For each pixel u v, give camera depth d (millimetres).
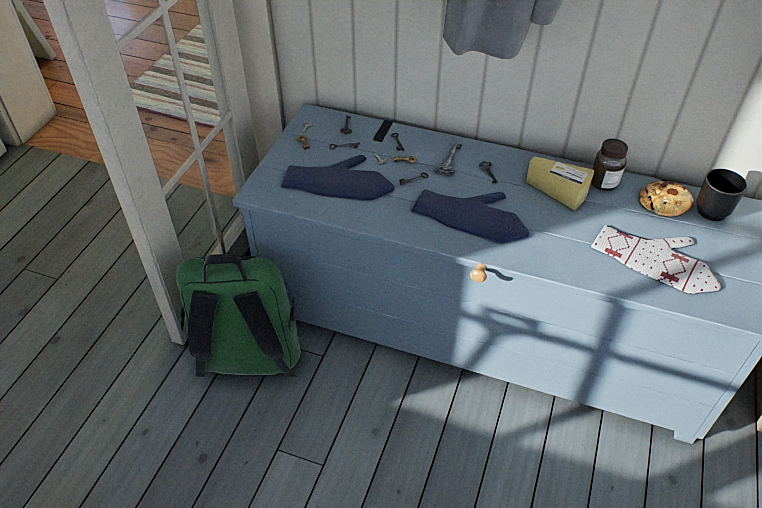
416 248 1467
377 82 1735
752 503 1552
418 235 1487
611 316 1431
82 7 1172
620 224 1508
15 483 1590
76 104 2610
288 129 1744
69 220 2182
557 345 1557
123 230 2150
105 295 1972
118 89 1315
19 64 2342
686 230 1494
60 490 1579
